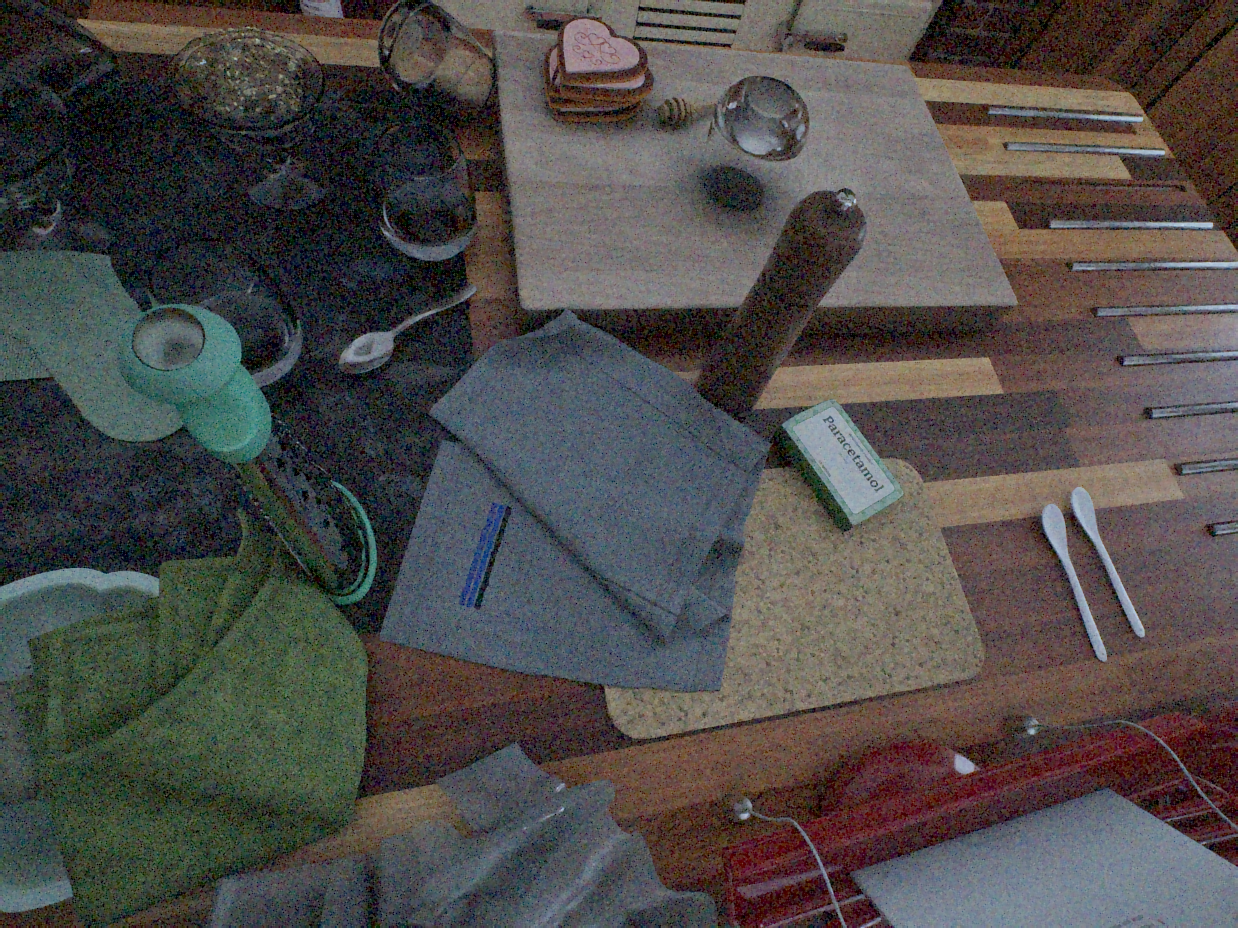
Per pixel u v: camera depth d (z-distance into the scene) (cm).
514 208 54.4
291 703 36.4
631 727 43.1
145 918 35.0
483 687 42.9
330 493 37.5
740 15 177.9
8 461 43.1
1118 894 32.0
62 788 31.6
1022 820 37.4
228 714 34.0
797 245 37.4
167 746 31.4
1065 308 68.6
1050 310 68.0
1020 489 57.7
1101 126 84.2
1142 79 157.7
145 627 34.6
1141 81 158.0
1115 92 88.2
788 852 32.3
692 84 65.3
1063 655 51.7
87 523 42.4
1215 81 143.6
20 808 35.2
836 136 66.1
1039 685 50.3
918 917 31.7
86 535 42.1
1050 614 53.0
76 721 31.8
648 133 61.1
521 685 43.3
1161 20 149.2
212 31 57.5
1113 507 58.8
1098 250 73.6
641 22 177.8
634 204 57.1
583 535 46.4
